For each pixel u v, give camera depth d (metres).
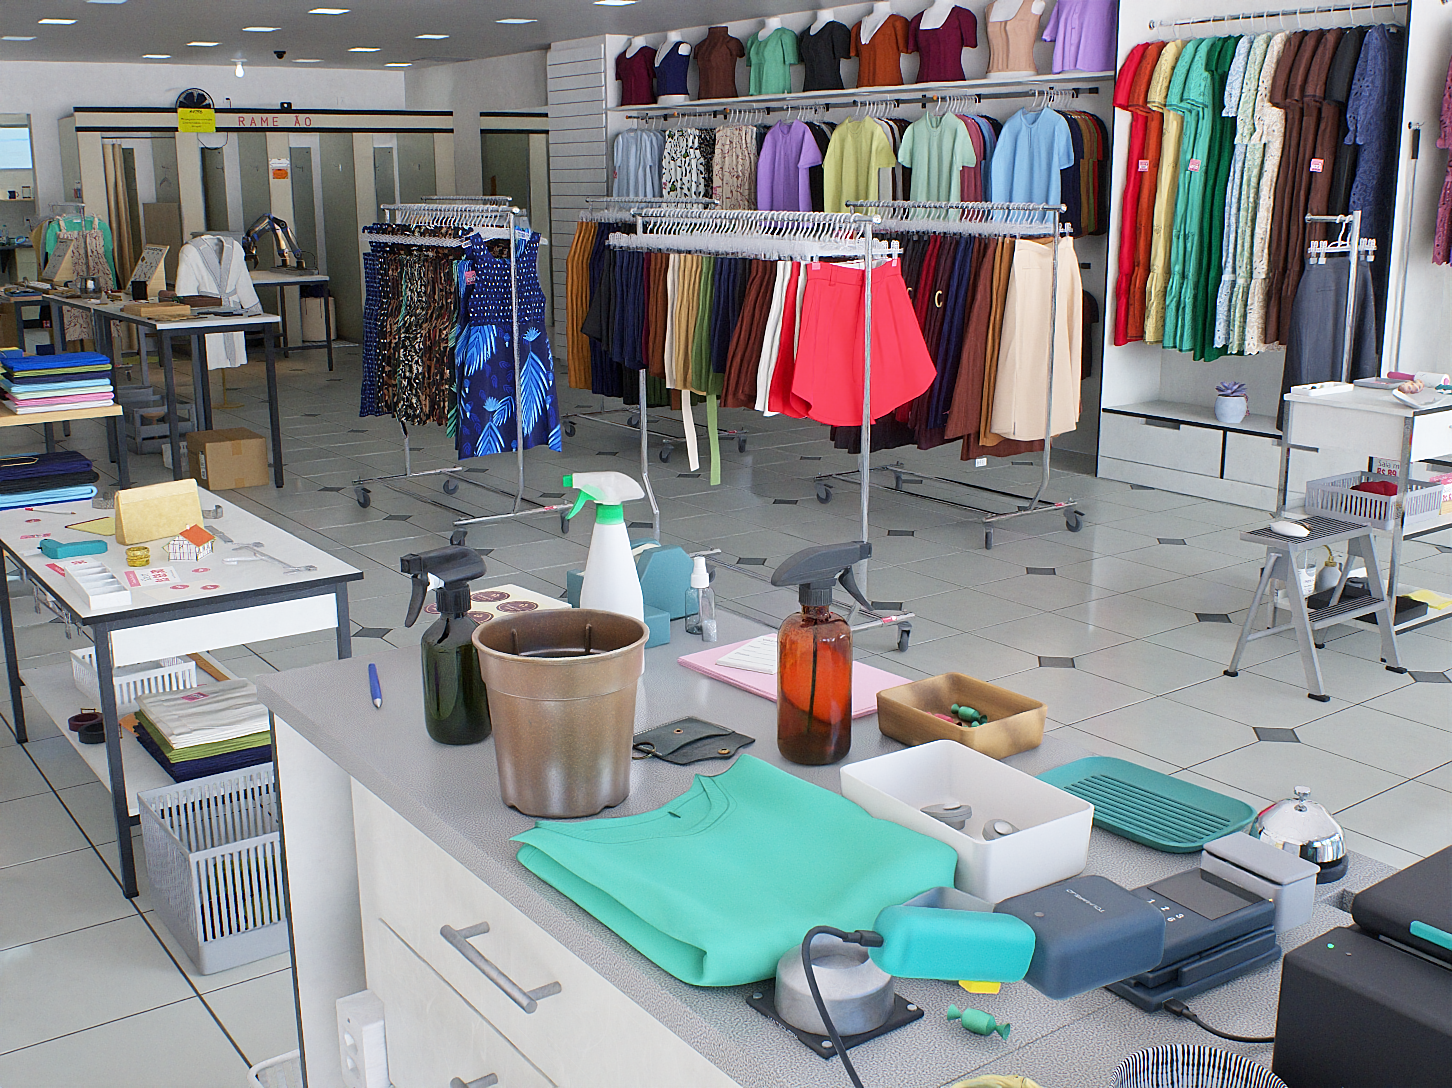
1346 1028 0.846
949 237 6.164
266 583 3.217
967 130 8.147
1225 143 6.754
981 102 8.470
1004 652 4.796
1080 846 1.224
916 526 6.531
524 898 1.232
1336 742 4.008
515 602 1.789
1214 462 6.985
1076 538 6.300
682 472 7.751
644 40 10.877
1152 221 7.188
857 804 1.291
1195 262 6.973
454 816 1.359
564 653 1.447
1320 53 6.248
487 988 1.353
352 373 11.817
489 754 1.505
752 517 6.720
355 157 13.290
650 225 7.947
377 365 6.690
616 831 1.296
